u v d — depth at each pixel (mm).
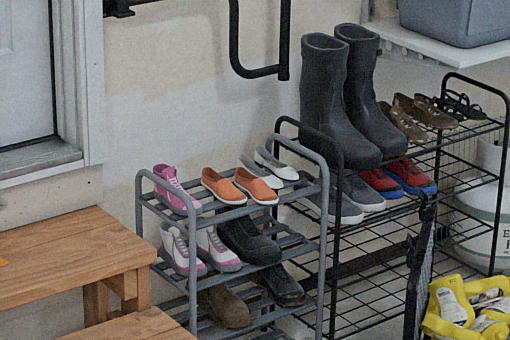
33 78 3073
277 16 3372
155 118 3235
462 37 3318
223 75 3327
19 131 3101
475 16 3287
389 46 3683
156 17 3125
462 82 3949
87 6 2947
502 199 3773
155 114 3231
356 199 3385
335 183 3464
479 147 3823
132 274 2978
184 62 3230
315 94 3269
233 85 3361
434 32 3398
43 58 3071
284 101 3497
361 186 3408
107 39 3057
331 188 3354
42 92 3104
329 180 3187
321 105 3269
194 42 3228
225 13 3258
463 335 3104
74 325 3305
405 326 3037
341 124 3272
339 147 3166
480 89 4017
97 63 3022
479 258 3861
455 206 3895
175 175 3074
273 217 3426
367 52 3299
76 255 2938
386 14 3629
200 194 3150
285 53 3352
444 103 3672
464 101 3987
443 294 3209
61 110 3112
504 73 4067
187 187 3192
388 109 3523
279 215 3642
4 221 3039
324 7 3468
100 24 2988
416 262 3095
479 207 3798
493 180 3603
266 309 3573
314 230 3757
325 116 3268
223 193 3108
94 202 3192
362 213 3299
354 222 3286
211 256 3158
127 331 2947
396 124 3419
